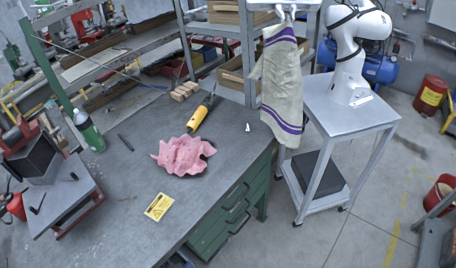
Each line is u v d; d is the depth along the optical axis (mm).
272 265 1124
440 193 993
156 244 496
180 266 897
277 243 1222
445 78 1727
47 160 514
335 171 1197
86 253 475
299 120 633
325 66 2456
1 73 2170
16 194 526
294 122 629
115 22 2610
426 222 935
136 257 471
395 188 1347
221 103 918
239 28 787
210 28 828
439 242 819
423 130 1721
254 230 1307
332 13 632
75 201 470
